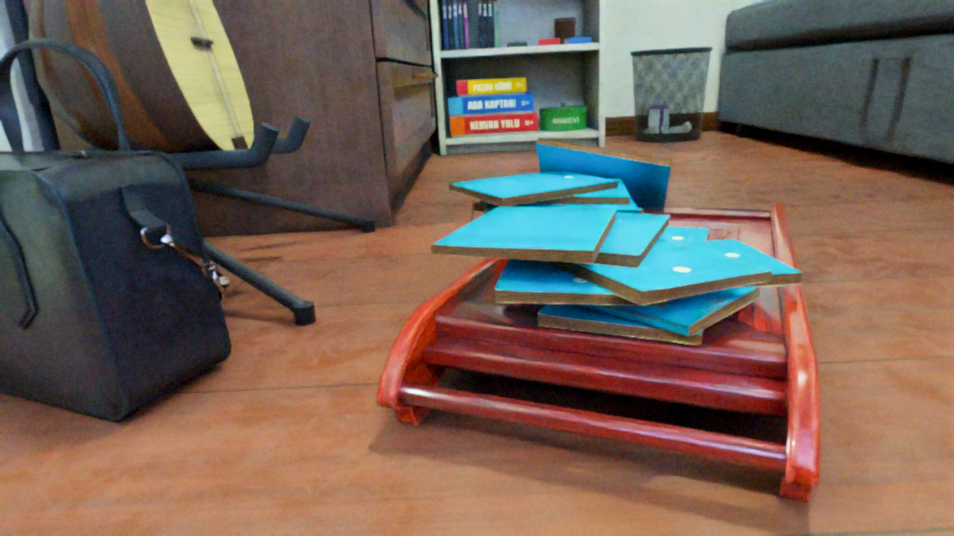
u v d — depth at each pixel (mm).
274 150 847
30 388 496
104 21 641
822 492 354
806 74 1600
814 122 1573
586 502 356
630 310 403
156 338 477
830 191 1144
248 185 1020
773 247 601
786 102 1711
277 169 1012
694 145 1890
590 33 2019
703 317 387
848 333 555
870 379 474
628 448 404
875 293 644
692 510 345
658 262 420
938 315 582
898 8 1232
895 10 1241
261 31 946
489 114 1964
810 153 1612
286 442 431
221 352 537
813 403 328
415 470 393
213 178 1016
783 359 366
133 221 460
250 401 490
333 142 999
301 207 952
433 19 1851
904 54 1229
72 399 475
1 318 478
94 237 434
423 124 1604
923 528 323
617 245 429
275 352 577
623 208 645
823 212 992
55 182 418
